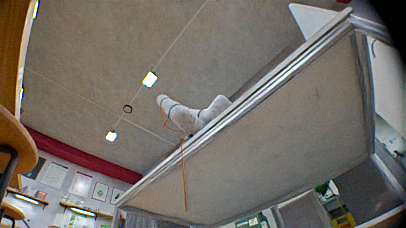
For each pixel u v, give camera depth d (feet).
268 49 7.673
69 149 12.086
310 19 3.694
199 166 3.331
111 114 10.375
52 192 10.486
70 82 8.556
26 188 9.419
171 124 11.216
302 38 6.815
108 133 11.571
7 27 1.153
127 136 11.870
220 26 6.935
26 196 8.852
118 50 7.555
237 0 6.101
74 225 10.254
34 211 9.040
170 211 5.095
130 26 6.798
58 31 6.555
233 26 6.924
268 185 4.135
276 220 14.835
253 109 2.165
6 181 0.897
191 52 7.819
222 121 2.438
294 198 4.736
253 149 3.009
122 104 9.874
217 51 7.800
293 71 1.756
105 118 10.582
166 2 6.164
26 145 1.077
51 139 11.482
